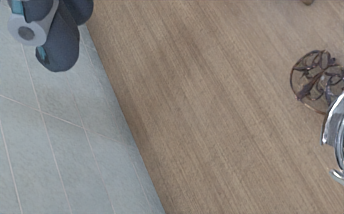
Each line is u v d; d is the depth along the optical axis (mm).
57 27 127
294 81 703
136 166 832
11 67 792
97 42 1009
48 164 701
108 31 994
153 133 853
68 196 684
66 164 725
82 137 791
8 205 606
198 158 780
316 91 663
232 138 748
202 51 825
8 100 735
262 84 736
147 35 918
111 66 963
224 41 800
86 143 788
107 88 936
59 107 804
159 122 850
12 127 703
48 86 823
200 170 773
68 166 725
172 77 855
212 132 775
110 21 997
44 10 121
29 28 123
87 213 686
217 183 747
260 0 773
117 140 846
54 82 841
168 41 880
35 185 658
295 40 717
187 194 778
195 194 768
